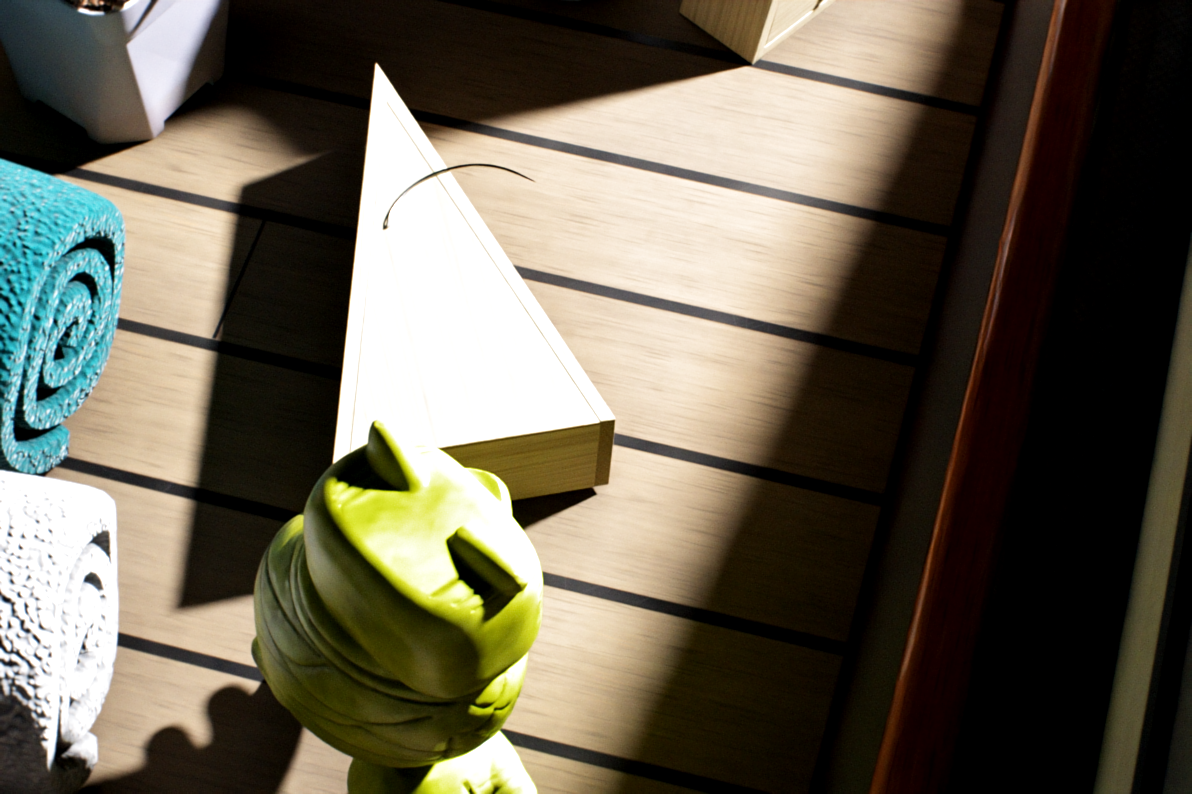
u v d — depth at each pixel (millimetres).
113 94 871
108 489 820
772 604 803
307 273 868
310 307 860
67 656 717
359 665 668
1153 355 858
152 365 846
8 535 715
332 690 678
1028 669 793
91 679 754
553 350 809
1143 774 649
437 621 637
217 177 889
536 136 902
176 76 887
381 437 653
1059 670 793
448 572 642
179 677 784
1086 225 887
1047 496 827
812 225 884
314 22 928
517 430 792
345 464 658
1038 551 816
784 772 772
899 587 813
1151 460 835
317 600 675
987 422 799
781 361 853
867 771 778
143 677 784
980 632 762
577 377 804
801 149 902
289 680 696
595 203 886
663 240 879
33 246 770
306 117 904
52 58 872
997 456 792
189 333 853
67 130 899
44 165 890
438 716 671
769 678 789
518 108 909
